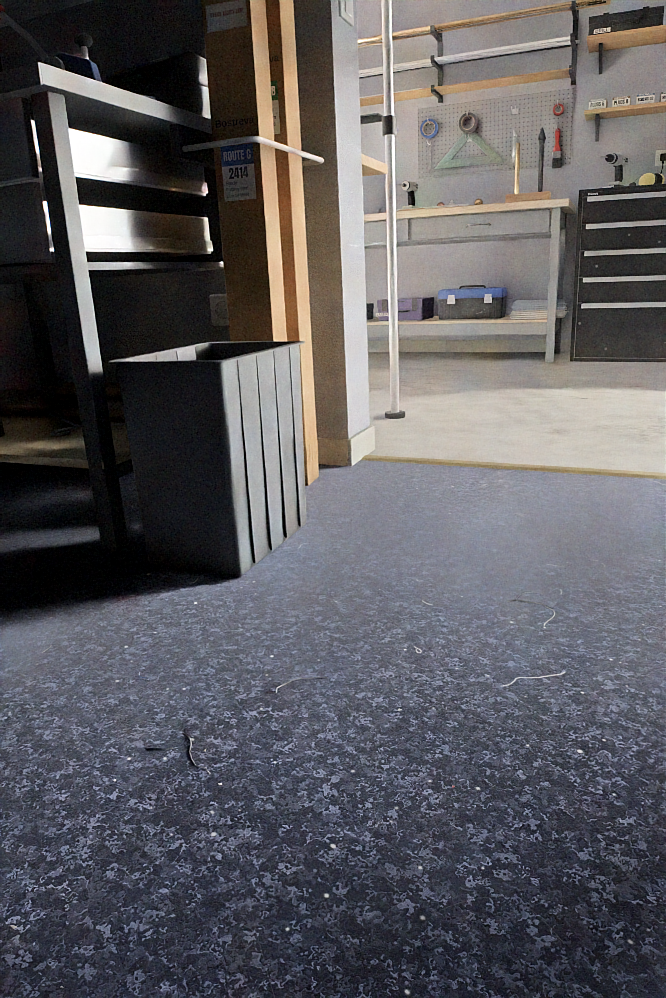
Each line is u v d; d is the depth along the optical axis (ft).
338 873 2.006
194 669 3.131
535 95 12.888
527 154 13.273
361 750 2.537
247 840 2.144
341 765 2.463
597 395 9.268
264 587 3.939
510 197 13.276
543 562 4.082
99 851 2.123
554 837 2.091
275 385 4.246
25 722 2.791
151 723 2.753
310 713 2.771
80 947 1.802
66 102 3.823
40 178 4.050
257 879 1.998
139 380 3.883
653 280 11.757
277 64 4.805
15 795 2.378
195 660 3.206
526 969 1.687
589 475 5.732
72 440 4.856
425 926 1.822
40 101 3.593
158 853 2.107
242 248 4.859
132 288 6.745
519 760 2.438
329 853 2.080
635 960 1.689
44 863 2.083
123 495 5.827
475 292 13.238
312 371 5.761
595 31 11.611
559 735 2.557
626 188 11.475
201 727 2.714
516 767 2.404
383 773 2.411
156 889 1.977
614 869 1.962
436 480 5.804
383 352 15.687
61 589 4.041
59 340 7.322
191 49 5.745
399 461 6.430
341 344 6.064
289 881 1.986
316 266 5.927
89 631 3.525
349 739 2.601
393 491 5.567
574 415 8.080
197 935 1.827
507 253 14.080
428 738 2.583
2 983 1.706
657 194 11.229
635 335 12.149
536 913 1.840
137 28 5.872
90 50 6.113
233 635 3.418
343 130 5.627
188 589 3.961
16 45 6.396
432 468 6.166
